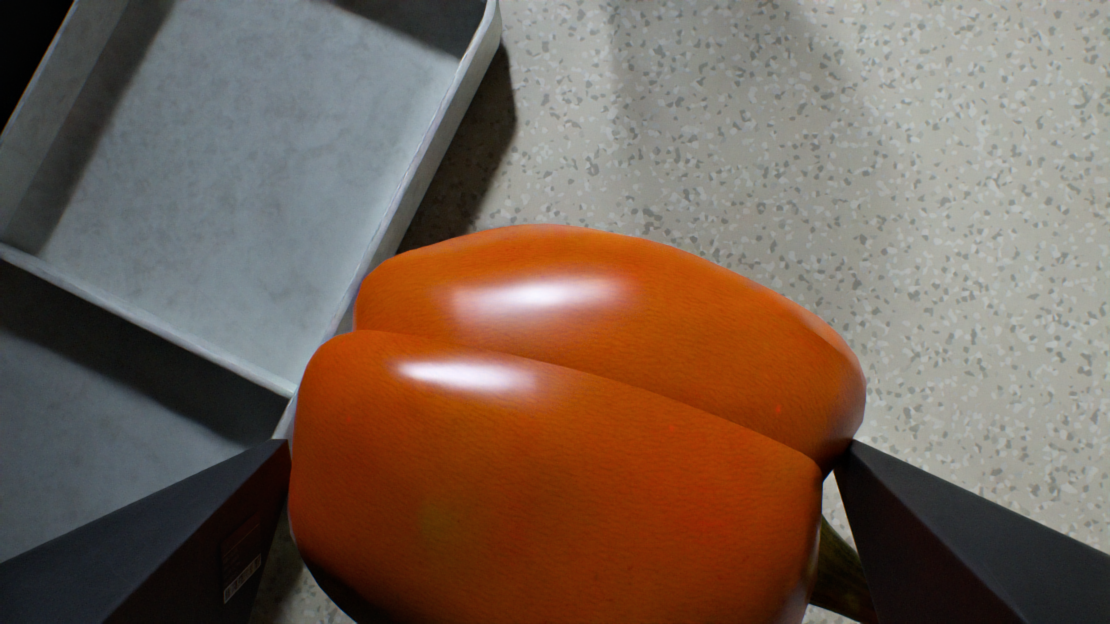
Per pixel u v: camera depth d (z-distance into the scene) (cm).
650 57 31.4
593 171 31.0
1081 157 30.8
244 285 30.4
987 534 9.4
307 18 31.3
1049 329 30.3
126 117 31.0
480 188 31.0
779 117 31.1
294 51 31.2
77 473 29.8
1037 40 31.3
